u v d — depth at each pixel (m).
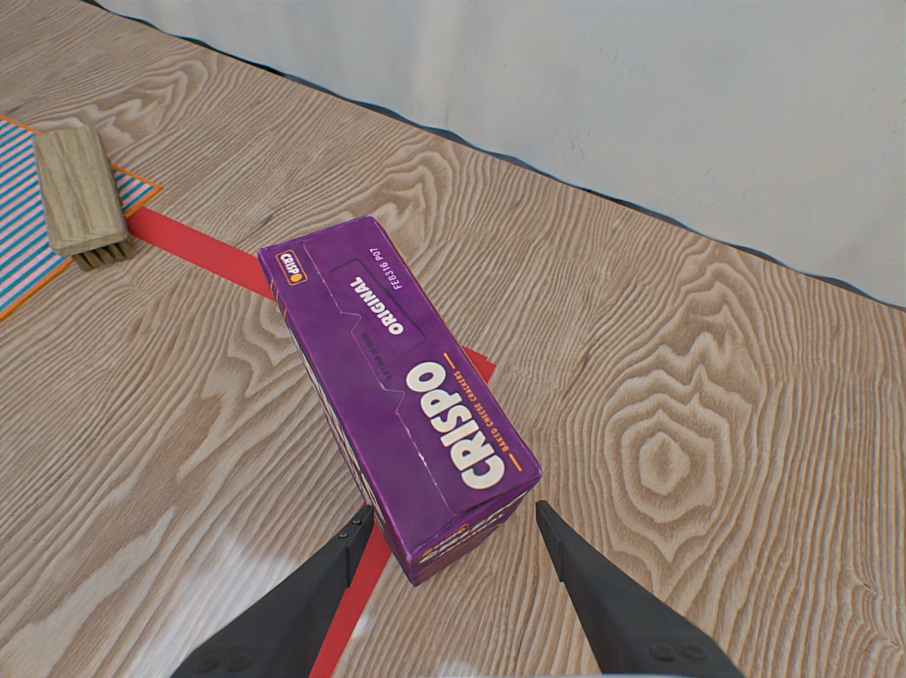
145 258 0.480
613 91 0.482
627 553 0.371
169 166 0.549
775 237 0.533
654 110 0.483
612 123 0.510
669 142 0.504
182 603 0.331
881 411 0.456
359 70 0.605
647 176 0.545
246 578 0.342
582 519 0.382
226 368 0.425
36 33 0.662
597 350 0.466
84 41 0.662
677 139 0.498
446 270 0.503
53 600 0.326
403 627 0.334
